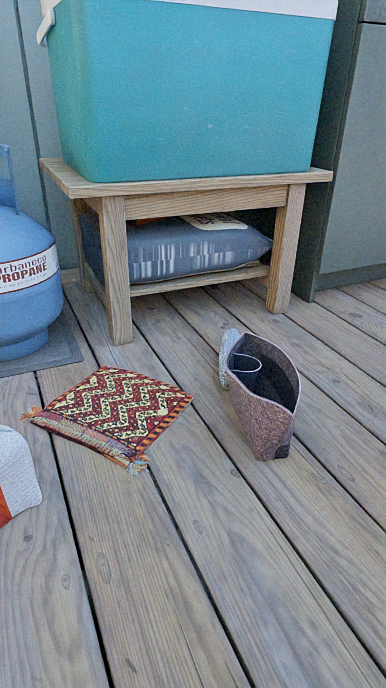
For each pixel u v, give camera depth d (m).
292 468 0.766
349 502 0.704
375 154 1.183
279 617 0.547
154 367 1.037
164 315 1.280
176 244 1.121
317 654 0.512
